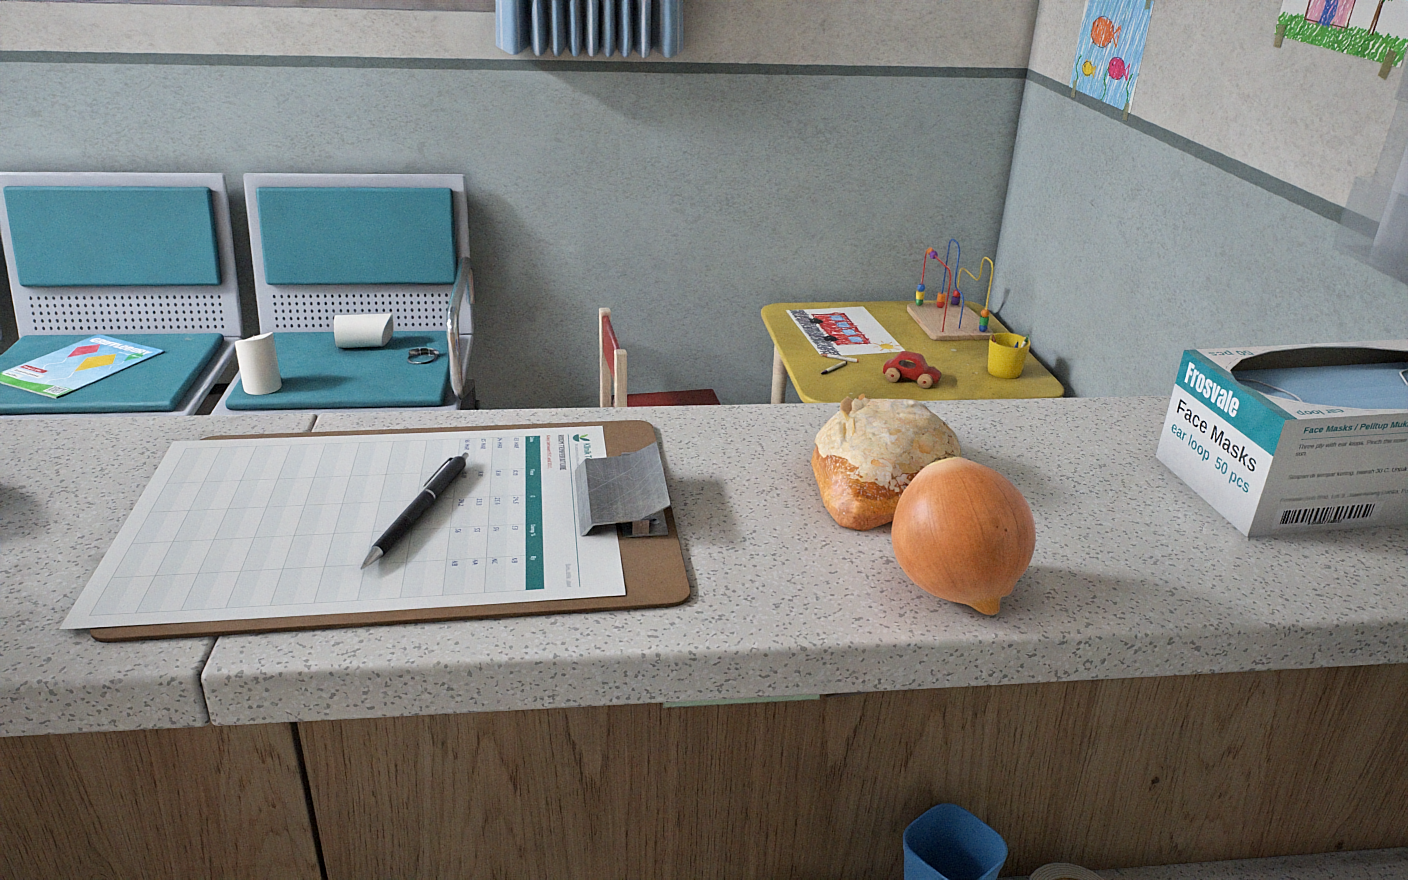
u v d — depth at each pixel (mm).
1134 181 2140
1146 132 2091
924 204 2765
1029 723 788
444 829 771
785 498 711
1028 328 2662
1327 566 661
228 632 566
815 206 2734
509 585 609
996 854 779
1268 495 674
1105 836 858
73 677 534
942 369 2451
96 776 712
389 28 2423
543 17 2383
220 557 624
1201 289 1919
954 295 2770
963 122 2675
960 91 2638
